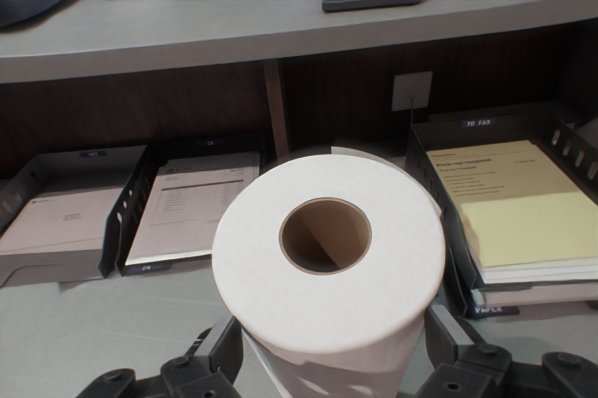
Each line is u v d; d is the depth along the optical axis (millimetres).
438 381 92
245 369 516
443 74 845
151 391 116
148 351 550
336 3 492
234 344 153
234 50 468
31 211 819
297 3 559
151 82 816
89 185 887
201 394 94
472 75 851
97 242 730
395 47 801
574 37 816
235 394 93
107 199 830
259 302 159
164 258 643
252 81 827
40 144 893
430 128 733
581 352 498
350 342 145
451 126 732
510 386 106
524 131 744
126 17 577
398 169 200
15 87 808
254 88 837
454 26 467
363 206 185
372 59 814
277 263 170
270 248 175
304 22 479
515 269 517
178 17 552
